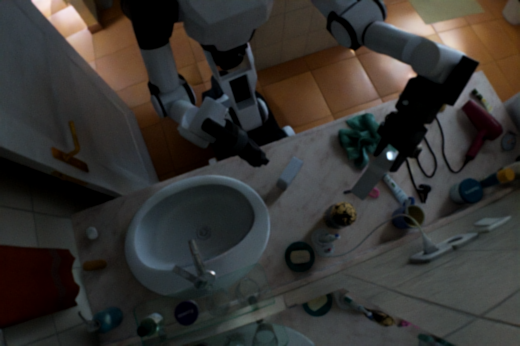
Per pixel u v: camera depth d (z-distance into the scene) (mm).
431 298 385
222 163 1067
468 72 457
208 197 1154
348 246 967
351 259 894
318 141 1072
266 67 2075
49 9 2399
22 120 713
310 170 1044
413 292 442
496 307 270
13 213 756
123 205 1043
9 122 641
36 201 877
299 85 2034
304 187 1028
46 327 716
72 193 1110
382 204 998
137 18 642
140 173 1571
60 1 2416
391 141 613
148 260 1012
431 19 2144
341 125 1084
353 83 2018
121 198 1050
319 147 1065
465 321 278
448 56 468
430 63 475
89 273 983
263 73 2074
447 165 1023
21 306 578
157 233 1124
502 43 2075
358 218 990
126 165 1403
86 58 2202
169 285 941
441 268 496
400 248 849
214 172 1059
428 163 1029
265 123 1785
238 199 1121
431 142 1049
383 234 971
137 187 1411
